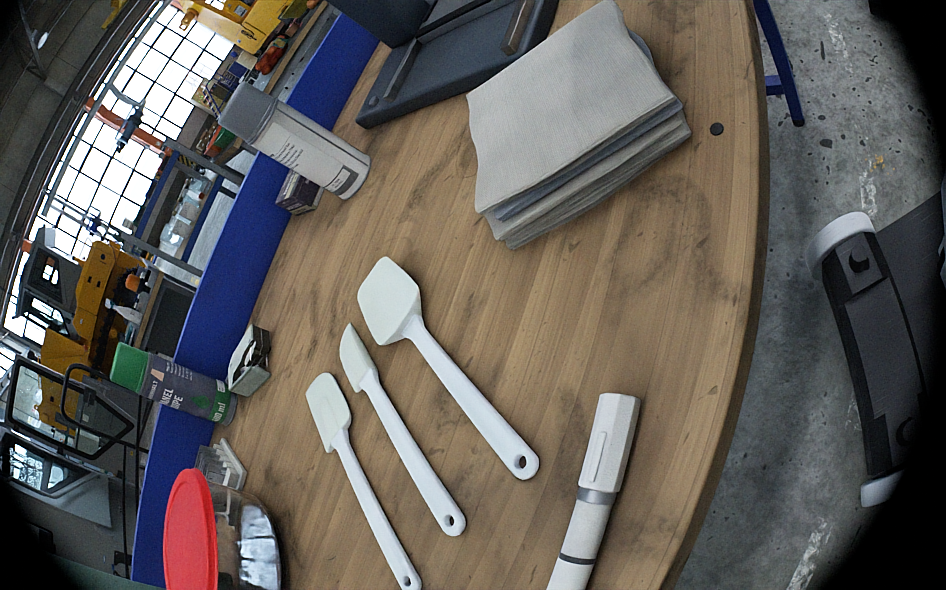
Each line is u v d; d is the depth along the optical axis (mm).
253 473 485
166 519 404
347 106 779
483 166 328
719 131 242
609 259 272
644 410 214
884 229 584
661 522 177
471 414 286
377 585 278
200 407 562
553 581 181
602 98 268
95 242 6431
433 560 258
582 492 198
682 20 298
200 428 626
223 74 16987
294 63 2384
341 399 401
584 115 273
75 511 1953
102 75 13286
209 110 16437
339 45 778
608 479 193
